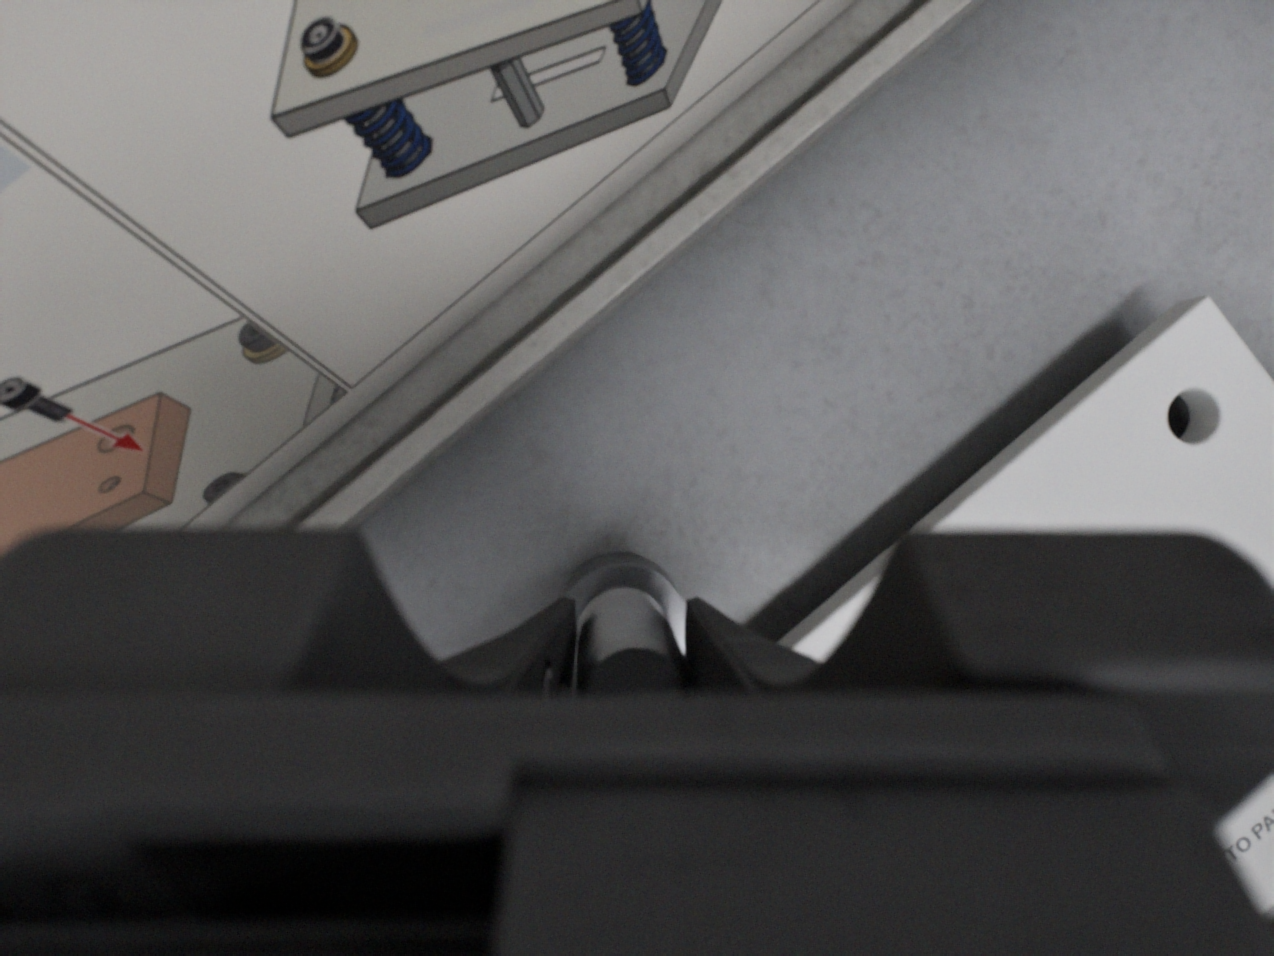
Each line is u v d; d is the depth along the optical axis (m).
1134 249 0.199
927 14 0.171
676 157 0.179
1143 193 0.199
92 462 0.143
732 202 0.174
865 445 0.197
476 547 0.191
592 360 0.191
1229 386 0.183
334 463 0.177
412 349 0.171
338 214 0.138
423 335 0.170
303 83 0.119
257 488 0.172
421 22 0.124
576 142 0.158
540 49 0.139
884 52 0.171
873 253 0.195
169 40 0.105
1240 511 0.184
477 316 0.177
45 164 0.107
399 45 0.124
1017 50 0.195
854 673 0.054
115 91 0.106
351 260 0.146
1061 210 0.198
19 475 0.136
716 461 0.195
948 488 0.199
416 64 0.128
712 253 0.192
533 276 0.178
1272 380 0.184
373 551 0.190
